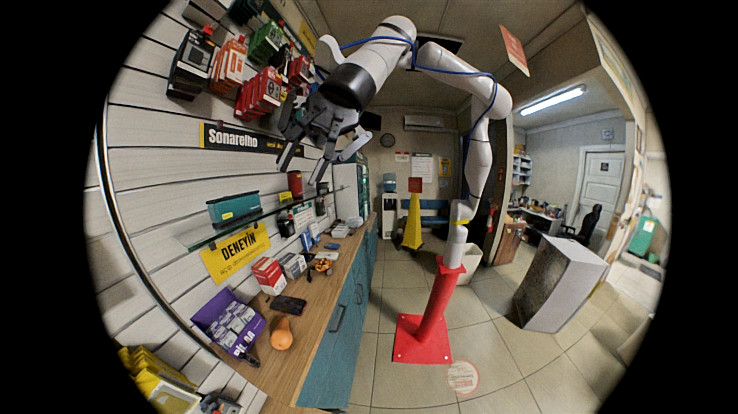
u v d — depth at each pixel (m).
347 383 0.400
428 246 2.397
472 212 0.457
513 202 2.474
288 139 0.123
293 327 0.291
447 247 0.557
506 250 1.456
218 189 0.255
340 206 1.361
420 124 2.161
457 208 0.477
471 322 0.863
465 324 0.863
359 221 1.150
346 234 1.000
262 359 0.166
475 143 0.316
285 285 0.463
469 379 0.412
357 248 0.835
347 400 0.340
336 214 1.393
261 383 0.110
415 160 2.556
